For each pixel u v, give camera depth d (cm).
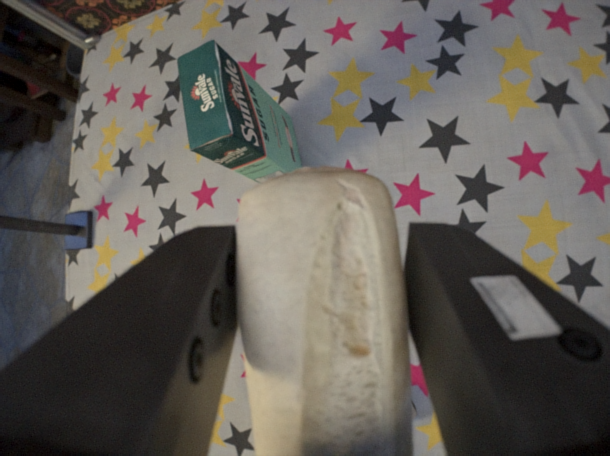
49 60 153.7
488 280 6.9
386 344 7.9
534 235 34.4
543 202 34.3
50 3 47.4
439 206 37.7
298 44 44.7
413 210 38.5
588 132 33.2
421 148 38.8
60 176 174.5
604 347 5.1
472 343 5.4
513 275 7.0
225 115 26.4
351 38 42.5
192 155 48.2
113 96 54.8
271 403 7.8
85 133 56.2
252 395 8.3
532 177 34.9
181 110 49.7
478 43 37.6
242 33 47.7
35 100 159.2
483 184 36.4
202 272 7.4
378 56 41.2
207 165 47.3
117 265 51.0
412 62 39.8
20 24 143.3
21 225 43.4
